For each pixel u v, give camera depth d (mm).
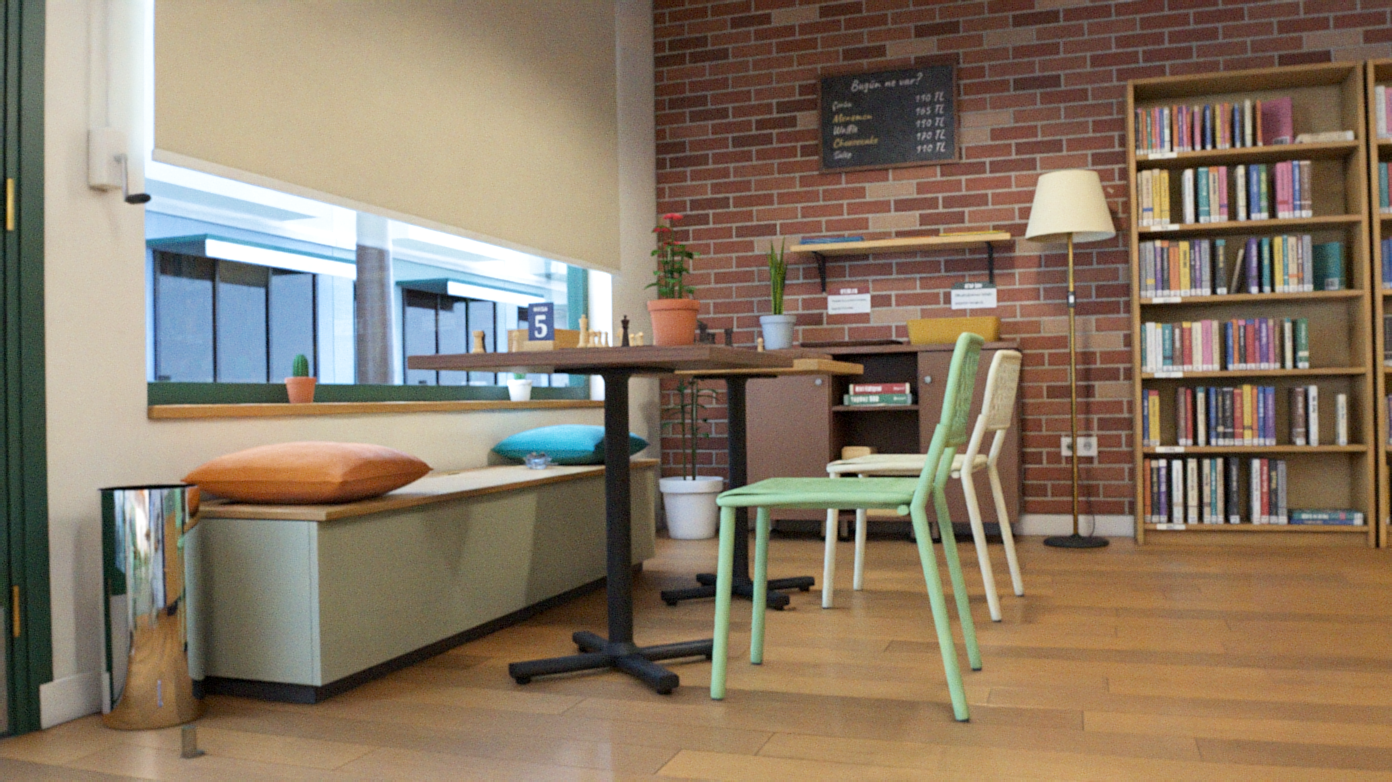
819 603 3477
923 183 5194
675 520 5155
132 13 2456
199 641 2286
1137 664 2592
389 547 2591
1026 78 5044
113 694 2191
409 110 3448
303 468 2453
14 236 2165
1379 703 2197
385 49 3327
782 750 2024
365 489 2541
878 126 5252
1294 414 4481
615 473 2632
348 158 3147
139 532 2189
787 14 5401
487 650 2892
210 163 2612
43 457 2214
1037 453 5034
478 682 2559
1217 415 4537
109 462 2384
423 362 2428
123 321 2428
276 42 2859
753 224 5461
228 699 2424
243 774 1922
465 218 3760
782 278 5190
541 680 2570
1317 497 4653
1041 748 1995
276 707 2357
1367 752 1902
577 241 4615
